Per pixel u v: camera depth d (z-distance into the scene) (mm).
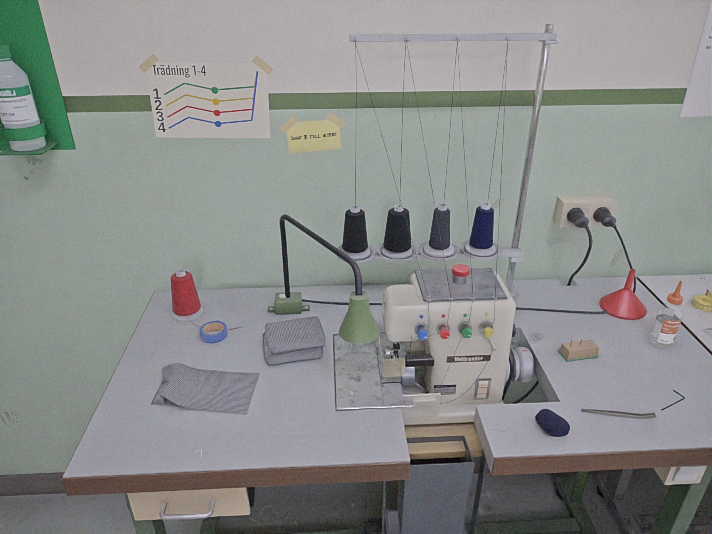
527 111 1237
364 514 1664
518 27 1150
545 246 1409
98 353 1491
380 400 1010
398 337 1020
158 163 1246
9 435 1616
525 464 905
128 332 1464
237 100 1188
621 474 1598
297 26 1125
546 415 941
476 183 1314
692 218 1394
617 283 1373
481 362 1052
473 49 1166
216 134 1221
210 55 1142
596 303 1294
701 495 1095
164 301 1302
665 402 1007
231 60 1149
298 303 1240
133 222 1312
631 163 1312
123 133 1209
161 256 1360
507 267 1433
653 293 1334
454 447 1052
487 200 1337
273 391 1033
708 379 1061
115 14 1095
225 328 1176
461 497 1040
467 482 1018
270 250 1369
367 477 898
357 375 1070
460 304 1000
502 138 1264
